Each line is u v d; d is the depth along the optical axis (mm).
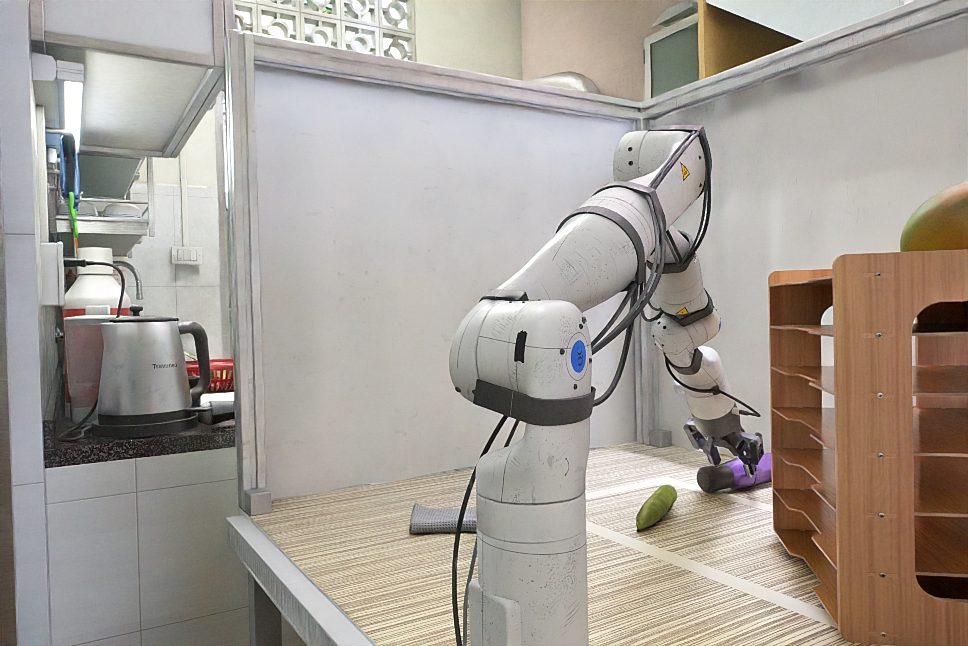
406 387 1416
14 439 1122
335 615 788
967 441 731
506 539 556
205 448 1323
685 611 770
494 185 1528
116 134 1886
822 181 1354
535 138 1581
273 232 1289
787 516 1004
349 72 1310
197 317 3169
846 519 689
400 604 806
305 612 815
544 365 538
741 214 1502
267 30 3355
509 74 4012
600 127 1680
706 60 1797
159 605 1285
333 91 1347
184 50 1328
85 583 1225
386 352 1395
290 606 868
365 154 1381
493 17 3958
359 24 3571
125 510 1256
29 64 1137
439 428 1468
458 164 1492
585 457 582
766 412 1475
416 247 1435
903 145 1219
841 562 690
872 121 1263
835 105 1324
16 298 1122
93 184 2602
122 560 1254
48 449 1198
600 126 1680
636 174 867
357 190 1375
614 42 3376
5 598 1085
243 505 1209
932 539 776
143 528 1271
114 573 1248
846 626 691
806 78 1371
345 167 1363
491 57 3952
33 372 1134
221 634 1339
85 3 1247
